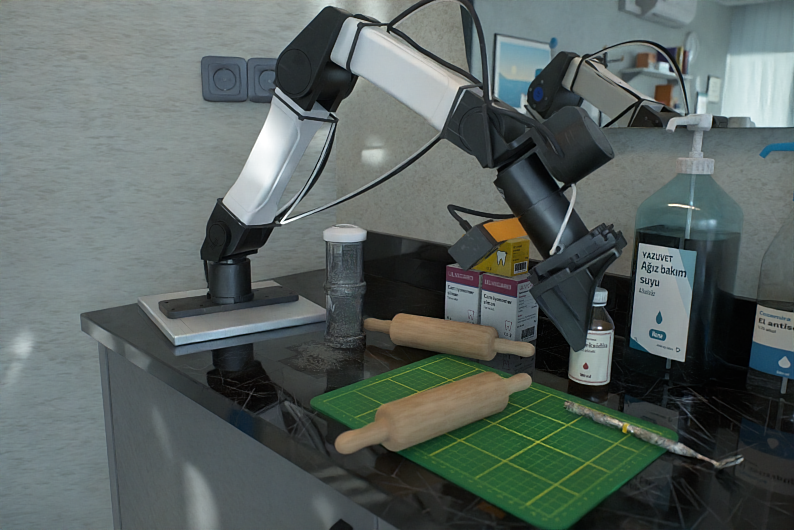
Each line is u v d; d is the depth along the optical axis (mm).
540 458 549
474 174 1047
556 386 710
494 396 607
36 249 1201
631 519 469
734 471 538
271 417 625
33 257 1203
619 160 869
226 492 737
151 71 1182
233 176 1253
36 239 1198
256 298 966
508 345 750
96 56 1158
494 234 711
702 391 702
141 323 913
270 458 657
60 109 1162
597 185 896
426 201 1130
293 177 1278
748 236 767
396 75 734
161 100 1196
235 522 731
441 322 794
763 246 757
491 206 1031
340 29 750
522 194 677
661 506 486
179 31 1179
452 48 1044
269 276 1308
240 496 714
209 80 1199
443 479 519
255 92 1222
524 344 742
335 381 715
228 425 712
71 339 1248
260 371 741
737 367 773
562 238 668
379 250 1200
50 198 1189
